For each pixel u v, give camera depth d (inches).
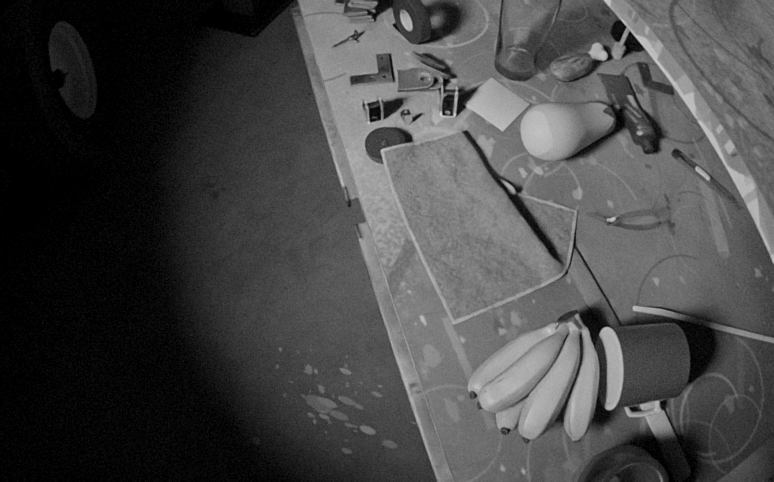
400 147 22.44
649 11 10.85
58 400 47.18
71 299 52.58
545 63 25.78
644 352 15.90
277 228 56.39
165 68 67.99
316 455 46.57
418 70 24.64
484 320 20.00
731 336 19.46
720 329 19.41
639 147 23.58
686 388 18.60
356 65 25.48
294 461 46.25
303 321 52.13
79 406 47.15
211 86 65.69
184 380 49.23
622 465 14.63
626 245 21.33
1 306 51.76
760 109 9.63
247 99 64.33
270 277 54.05
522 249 20.83
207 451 46.24
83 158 48.59
